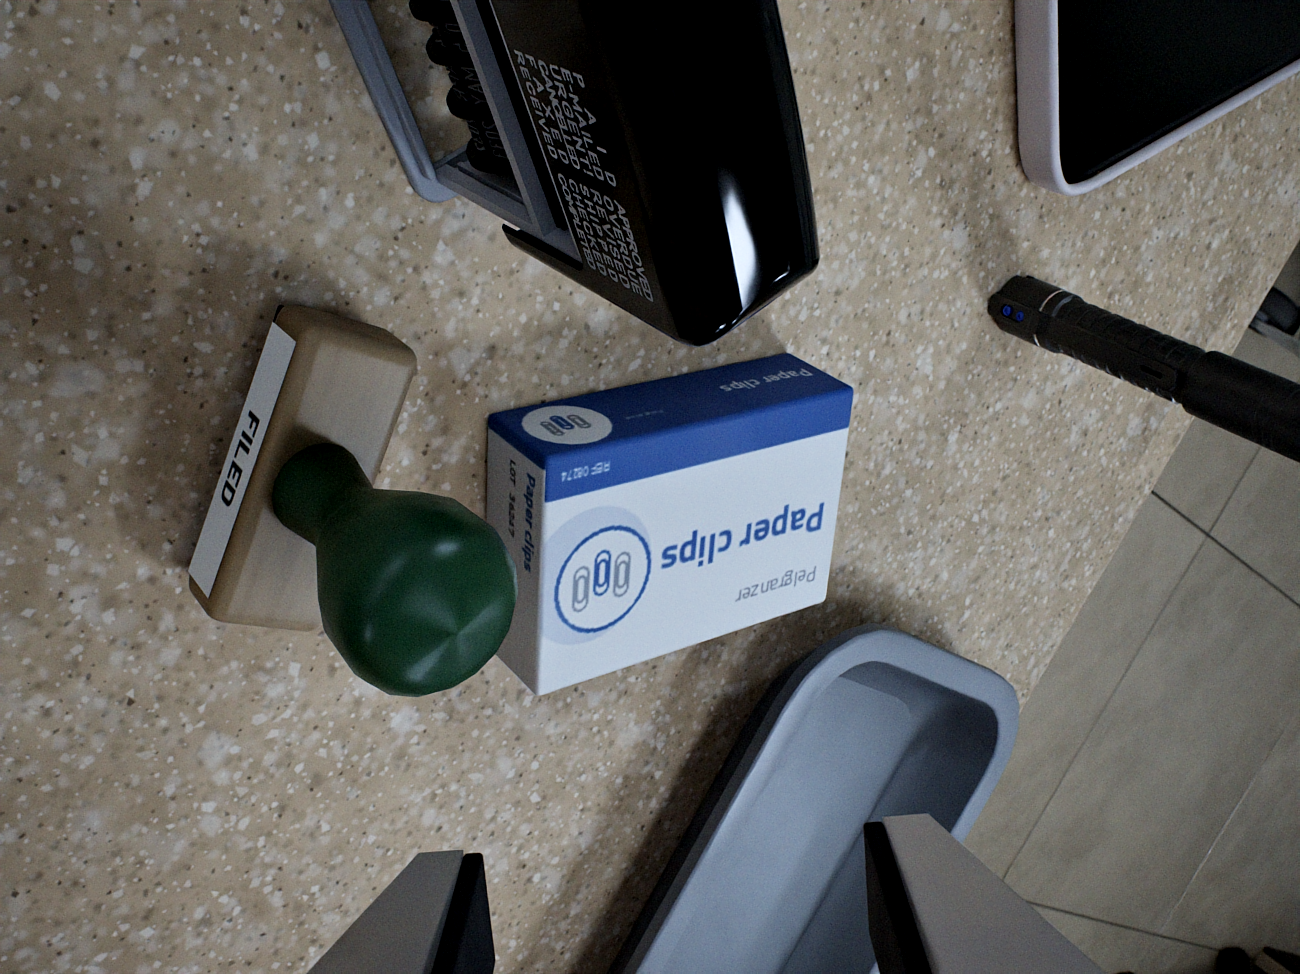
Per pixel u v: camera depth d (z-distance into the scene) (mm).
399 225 243
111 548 236
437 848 307
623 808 337
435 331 255
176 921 274
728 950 382
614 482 265
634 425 268
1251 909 2737
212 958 283
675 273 182
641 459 266
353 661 199
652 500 272
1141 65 324
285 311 230
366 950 125
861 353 323
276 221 230
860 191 303
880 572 359
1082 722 2063
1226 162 375
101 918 264
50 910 257
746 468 284
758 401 282
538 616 268
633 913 355
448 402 263
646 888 354
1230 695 2312
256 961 290
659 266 184
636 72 163
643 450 266
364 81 229
